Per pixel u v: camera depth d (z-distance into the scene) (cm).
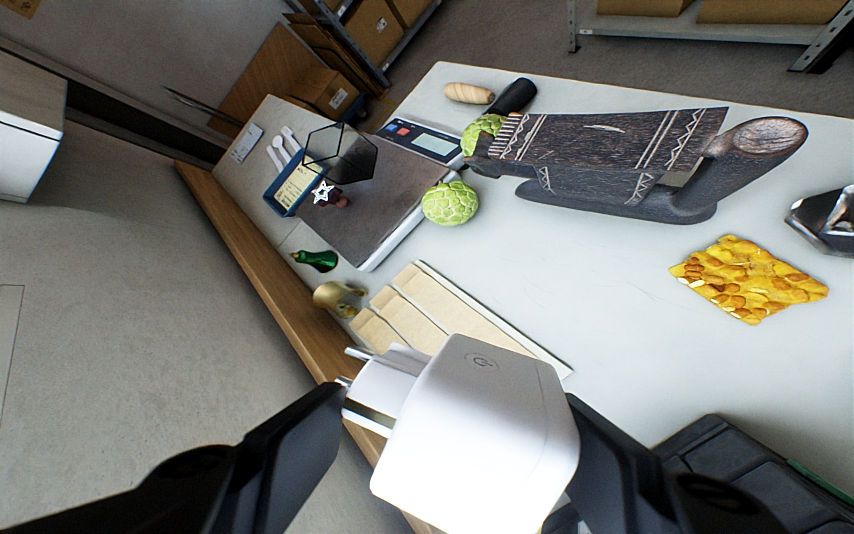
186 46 146.7
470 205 33.8
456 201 32.6
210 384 26.9
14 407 18.2
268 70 173.2
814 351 21.3
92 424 19.5
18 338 21.8
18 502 15.0
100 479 17.4
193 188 67.9
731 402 22.7
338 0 144.9
